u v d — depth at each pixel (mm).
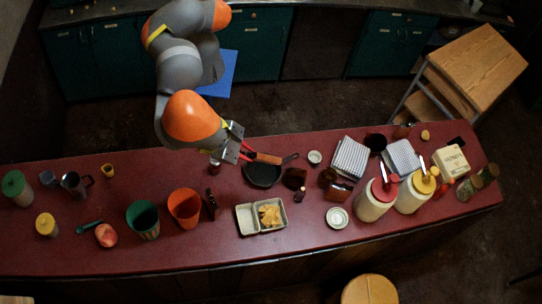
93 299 1663
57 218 1353
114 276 1316
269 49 2678
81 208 1396
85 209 1397
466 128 1916
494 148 3099
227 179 1563
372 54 2928
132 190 1475
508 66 2239
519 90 3594
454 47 2203
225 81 1800
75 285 1341
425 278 2366
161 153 1583
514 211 2757
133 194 1467
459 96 2083
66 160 1495
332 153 1699
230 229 1451
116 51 2347
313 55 2867
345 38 2755
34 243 1275
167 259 1350
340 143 1671
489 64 2192
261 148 1663
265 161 1224
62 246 1297
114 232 1310
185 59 985
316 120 2950
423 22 2666
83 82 2509
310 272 1875
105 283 1356
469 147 1845
